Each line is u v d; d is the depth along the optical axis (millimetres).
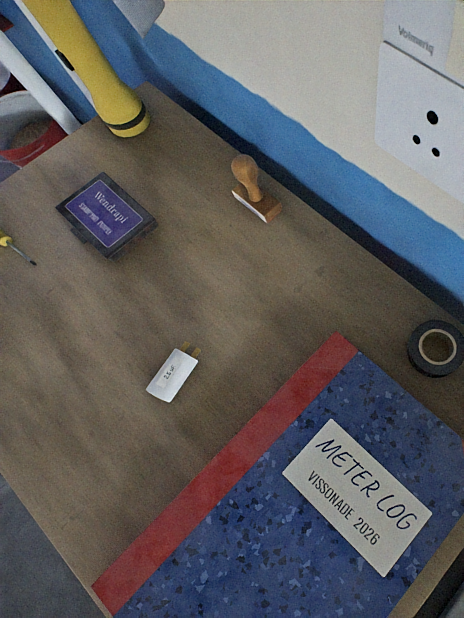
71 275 455
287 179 523
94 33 635
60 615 1018
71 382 412
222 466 361
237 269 453
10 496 1119
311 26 281
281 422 373
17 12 918
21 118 1365
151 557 337
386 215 408
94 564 354
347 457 361
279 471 358
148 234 471
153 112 538
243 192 467
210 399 402
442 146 238
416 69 209
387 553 334
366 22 245
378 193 386
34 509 371
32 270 458
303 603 323
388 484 352
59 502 372
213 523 345
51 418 400
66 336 429
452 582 1023
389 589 325
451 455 360
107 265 458
